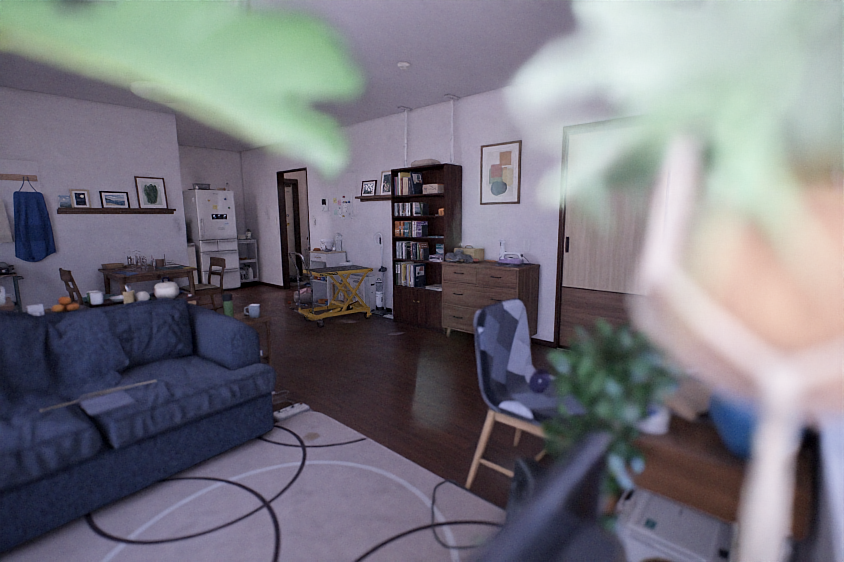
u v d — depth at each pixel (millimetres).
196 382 2021
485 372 1799
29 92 3997
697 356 312
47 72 3505
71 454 1599
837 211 239
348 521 1698
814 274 241
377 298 5293
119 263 4625
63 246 4295
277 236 7183
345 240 5913
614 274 3506
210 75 338
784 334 255
